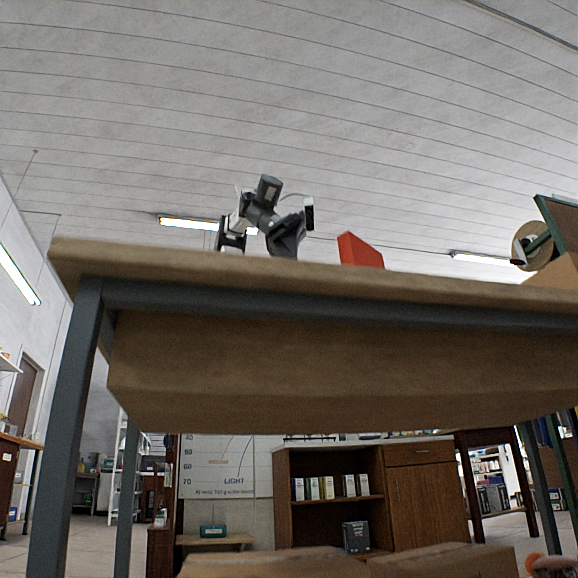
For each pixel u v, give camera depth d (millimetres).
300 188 3923
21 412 4538
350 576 576
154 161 3507
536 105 3026
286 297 567
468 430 2552
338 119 3182
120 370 557
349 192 3999
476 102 3024
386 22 2452
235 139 3334
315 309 568
